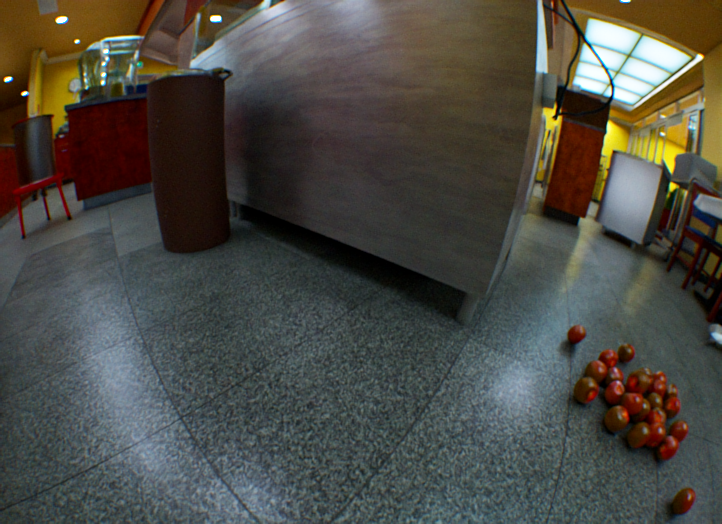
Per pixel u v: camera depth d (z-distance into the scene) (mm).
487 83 409
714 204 620
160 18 1472
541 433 368
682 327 616
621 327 656
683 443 202
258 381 467
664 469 182
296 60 676
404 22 448
